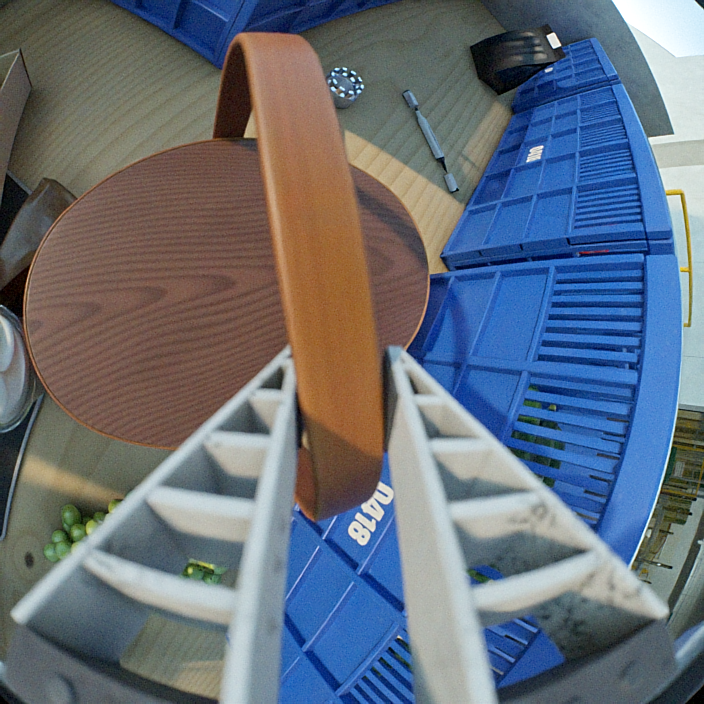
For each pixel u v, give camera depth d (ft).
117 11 0.476
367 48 1.096
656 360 0.419
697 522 27.663
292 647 0.669
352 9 0.963
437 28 1.374
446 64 1.402
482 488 0.193
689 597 19.003
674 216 6.939
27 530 0.530
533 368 0.657
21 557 0.490
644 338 0.461
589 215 0.823
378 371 0.245
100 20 0.453
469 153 1.484
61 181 0.581
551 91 1.432
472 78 1.543
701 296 5.392
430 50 1.328
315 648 0.624
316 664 0.567
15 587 0.434
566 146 1.125
